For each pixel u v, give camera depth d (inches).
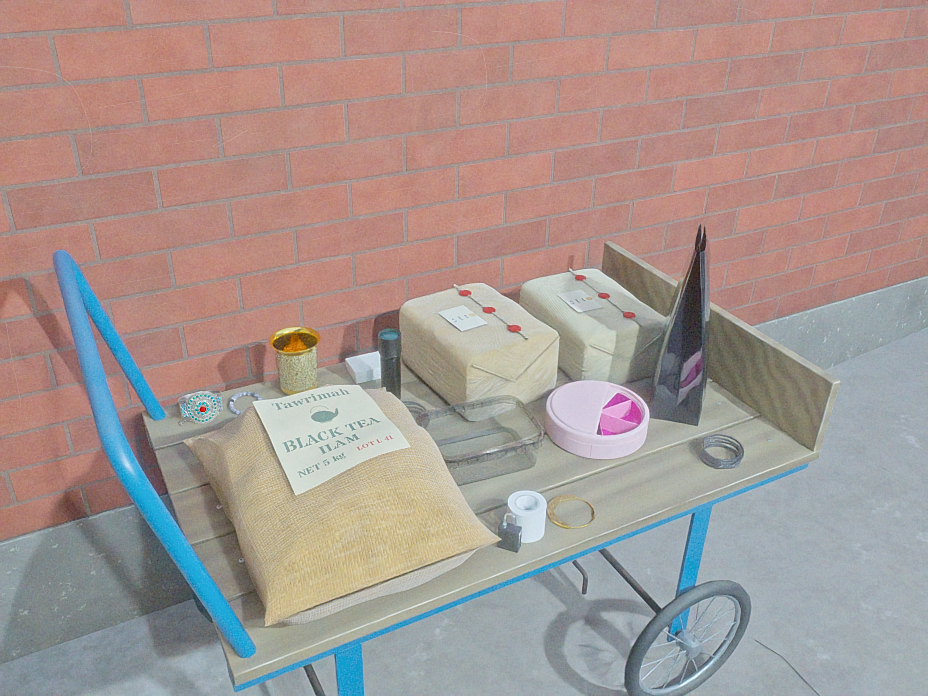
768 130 81.44
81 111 52.55
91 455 63.54
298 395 47.62
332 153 61.59
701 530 59.46
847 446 92.23
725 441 56.39
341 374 63.56
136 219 57.15
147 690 66.01
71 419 61.49
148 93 53.90
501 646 70.29
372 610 44.06
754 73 77.27
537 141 69.51
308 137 60.19
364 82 60.28
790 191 86.94
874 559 78.49
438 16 60.62
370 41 59.12
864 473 88.46
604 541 49.70
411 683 67.03
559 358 63.65
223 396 60.76
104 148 54.16
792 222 89.33
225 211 59.80
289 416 45.79
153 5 51.75
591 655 69.68
